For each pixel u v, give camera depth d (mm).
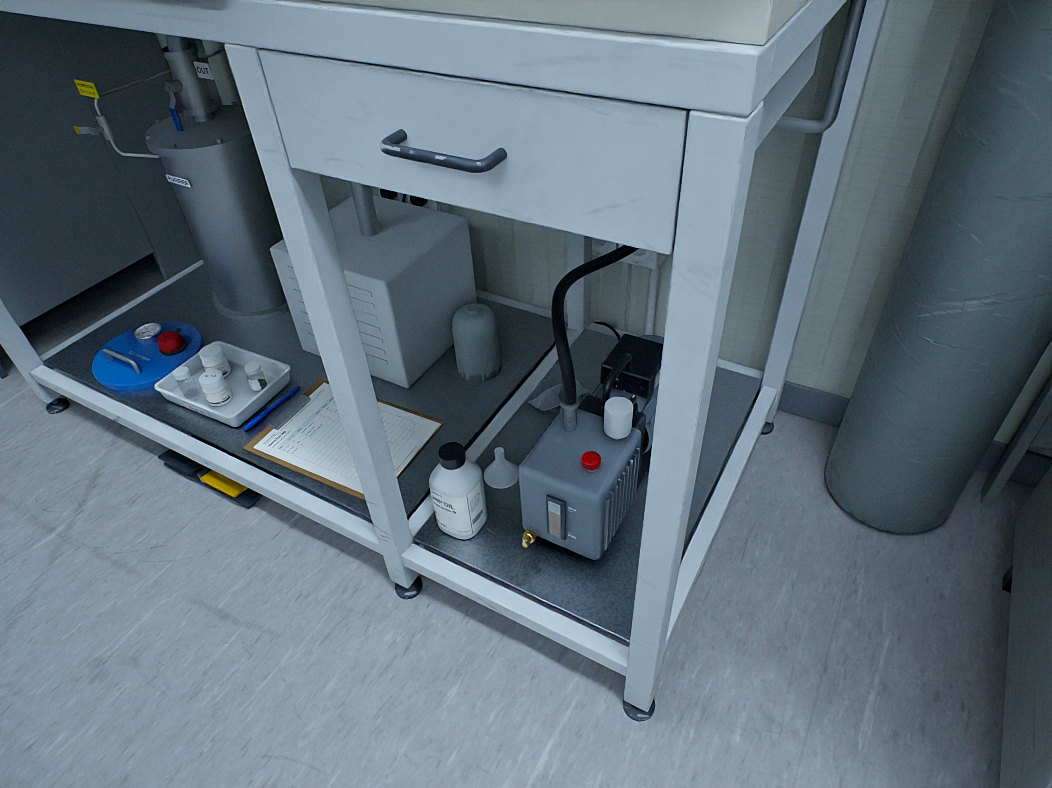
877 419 1159
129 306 1737
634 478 1098
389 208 1485
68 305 1994
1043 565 977
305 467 1282
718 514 1171
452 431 1341
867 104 1100
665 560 770
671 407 624
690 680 1092
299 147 665
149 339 1565
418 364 1443
